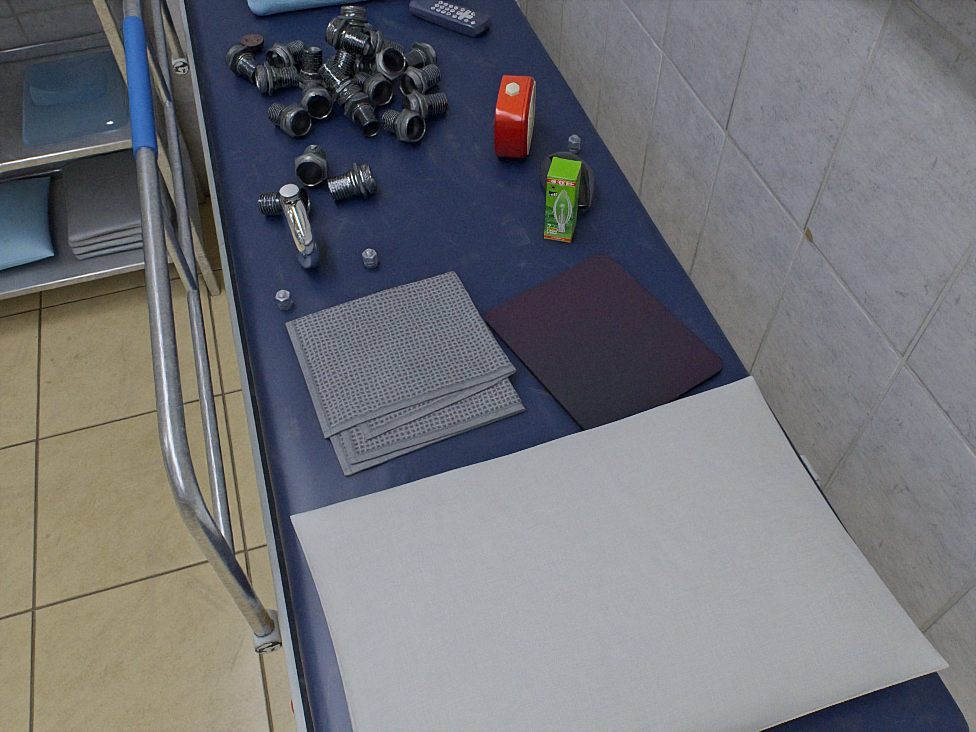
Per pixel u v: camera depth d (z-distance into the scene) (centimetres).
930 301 83.1
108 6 157.4
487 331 102.9
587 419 96.2
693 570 74.3
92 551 175.9
